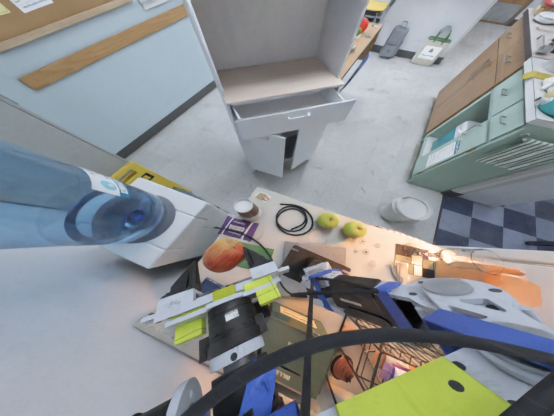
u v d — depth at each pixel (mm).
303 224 551
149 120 1727
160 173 1646
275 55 895
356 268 496
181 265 797
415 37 2366
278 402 128
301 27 804
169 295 196
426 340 69
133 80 1436
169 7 1383
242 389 125
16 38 893
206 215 567
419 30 2288
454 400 76
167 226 482
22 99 1018
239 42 795
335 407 87
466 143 1141
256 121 783
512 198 1343
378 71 2449
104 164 999
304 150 1324
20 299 323
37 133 716
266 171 1476
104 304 389
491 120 1054
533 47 1074
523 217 1499
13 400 196
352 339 69
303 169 1689
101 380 246
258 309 238
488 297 133
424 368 93
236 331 158
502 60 1301
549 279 474
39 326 288
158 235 473
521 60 1117
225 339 151
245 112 950
